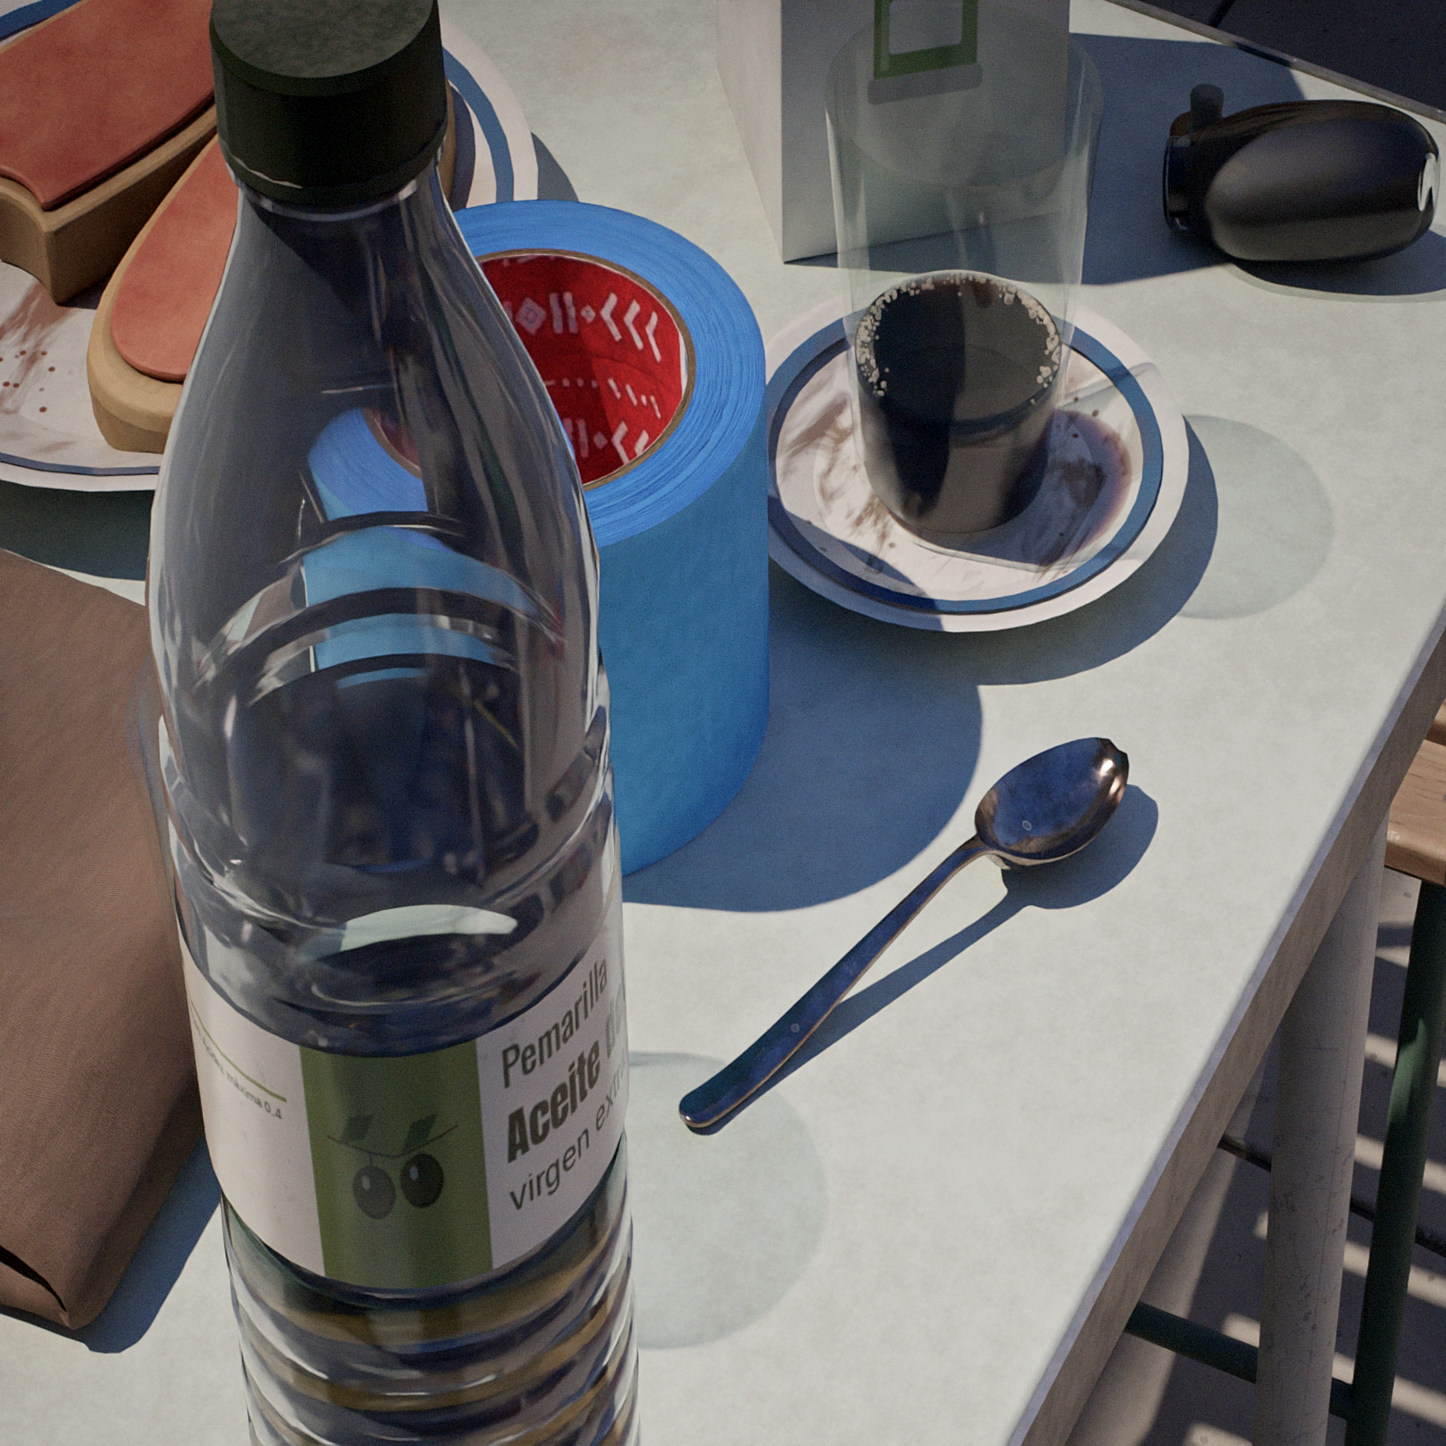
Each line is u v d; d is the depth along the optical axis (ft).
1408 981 4.410
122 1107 2.421
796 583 2.883
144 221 3.113
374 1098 1.784
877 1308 2.413
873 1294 2.420
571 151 3.260
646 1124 2.516
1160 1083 2.543
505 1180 1.840
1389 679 2.815
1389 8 8.216
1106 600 2.872
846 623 2.853
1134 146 3.271
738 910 2.649
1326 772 2.747
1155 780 2.740
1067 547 2.891
